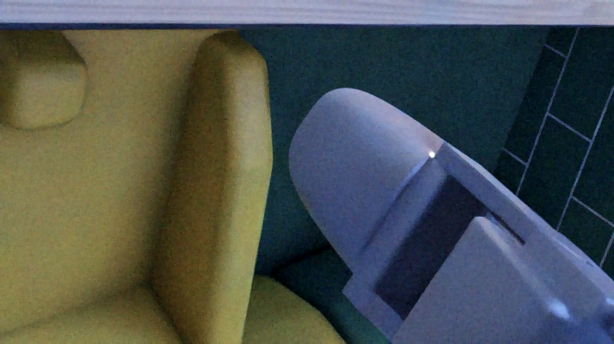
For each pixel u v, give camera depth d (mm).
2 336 508
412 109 982
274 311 797
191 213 560
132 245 568
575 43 1228
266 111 548
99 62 473
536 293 79
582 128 1235
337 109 120
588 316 80
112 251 555
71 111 430
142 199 555
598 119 1219
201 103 538
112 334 555
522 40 1150
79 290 546
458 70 1033
